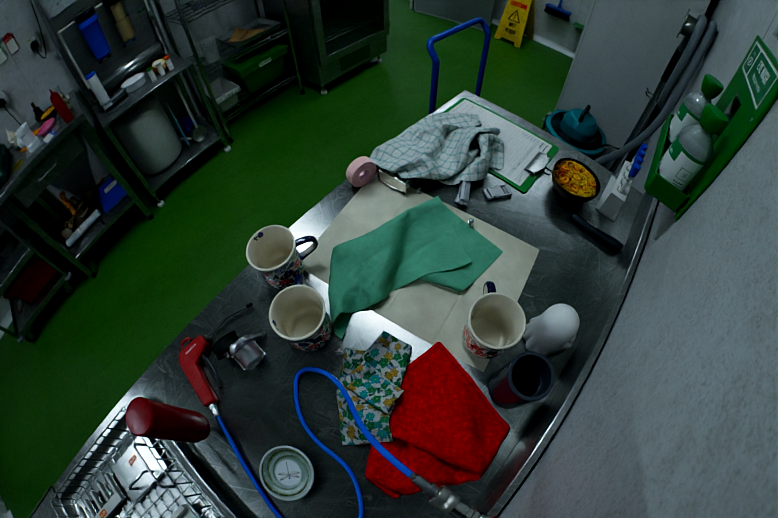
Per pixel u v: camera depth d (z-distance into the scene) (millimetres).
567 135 1594
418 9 3228
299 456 499
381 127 2192
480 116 925
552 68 2728
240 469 490
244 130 2205
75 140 1123
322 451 517
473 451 495
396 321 634
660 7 987
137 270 1647
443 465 492
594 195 738
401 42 2844
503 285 673
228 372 575
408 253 700
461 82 2497
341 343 612
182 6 1523
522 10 2628
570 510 260
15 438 1025
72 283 1526
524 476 414
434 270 668
